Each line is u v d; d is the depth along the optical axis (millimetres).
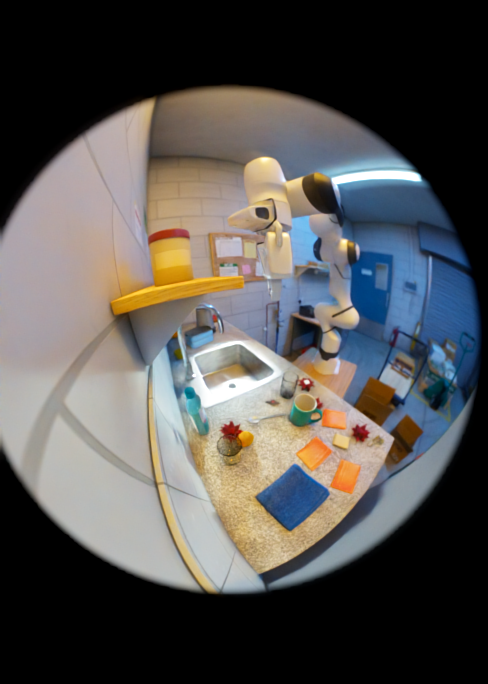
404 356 1172
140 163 276
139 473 86
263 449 374
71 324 68
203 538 66
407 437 491
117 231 183
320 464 283
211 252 1324
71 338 66
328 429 383
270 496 224
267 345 2140
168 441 204
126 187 186
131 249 317
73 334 69
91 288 104
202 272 1382
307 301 2208
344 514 109
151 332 263
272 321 2014
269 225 202
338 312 580
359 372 1719
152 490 85
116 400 114
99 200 84
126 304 161
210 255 1346
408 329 1678
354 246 362
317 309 683
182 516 79
